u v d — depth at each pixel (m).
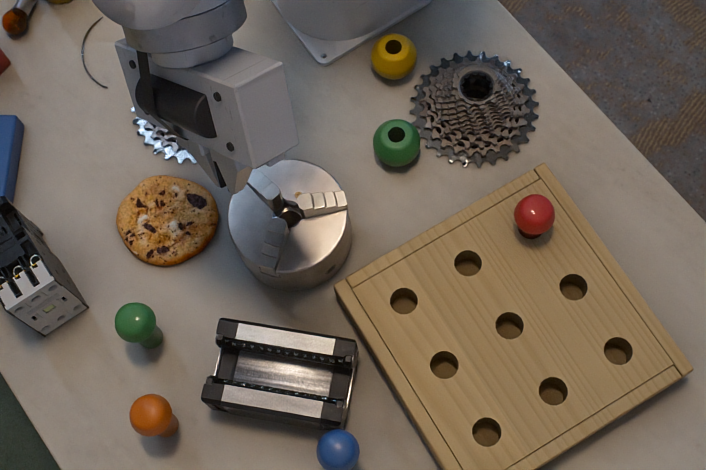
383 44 0.889
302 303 0.849
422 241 0.828
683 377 0.809
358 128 0.900
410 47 0.889
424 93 0.905
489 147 0.881
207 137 0.625
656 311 0.832
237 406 0.777
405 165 0.886
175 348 0.841
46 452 1.318
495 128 0.891
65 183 0.896
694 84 1.453
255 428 0.816
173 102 0.626
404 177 0.883
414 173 0.883
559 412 0.777
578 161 0.880
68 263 0.871
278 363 0.811
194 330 0.846
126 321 0.780
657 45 1.477
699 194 1.397
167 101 0.631
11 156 0.886
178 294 0.857
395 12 0.921
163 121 0.675
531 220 0.786
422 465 0.800
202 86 0.611
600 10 1.501
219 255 0.867
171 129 0.658
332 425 0.772
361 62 0.922
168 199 0.871
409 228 0.867
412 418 0.794
